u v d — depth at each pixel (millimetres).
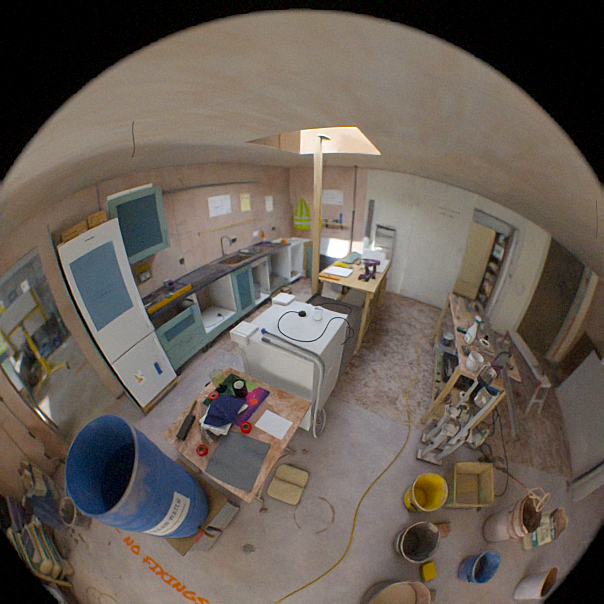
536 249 1760
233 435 1101
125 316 1402
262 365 1490
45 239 671
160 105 301
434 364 2311
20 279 1445
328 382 1759
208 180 2056
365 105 543
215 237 2654
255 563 1008
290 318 1557
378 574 903
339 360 1867
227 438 1085
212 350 2702
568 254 1243
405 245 3283
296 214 3845
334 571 965
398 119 626
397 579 839
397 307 3563
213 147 1269
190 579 811
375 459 1645
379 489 1441
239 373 1450
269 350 1343
